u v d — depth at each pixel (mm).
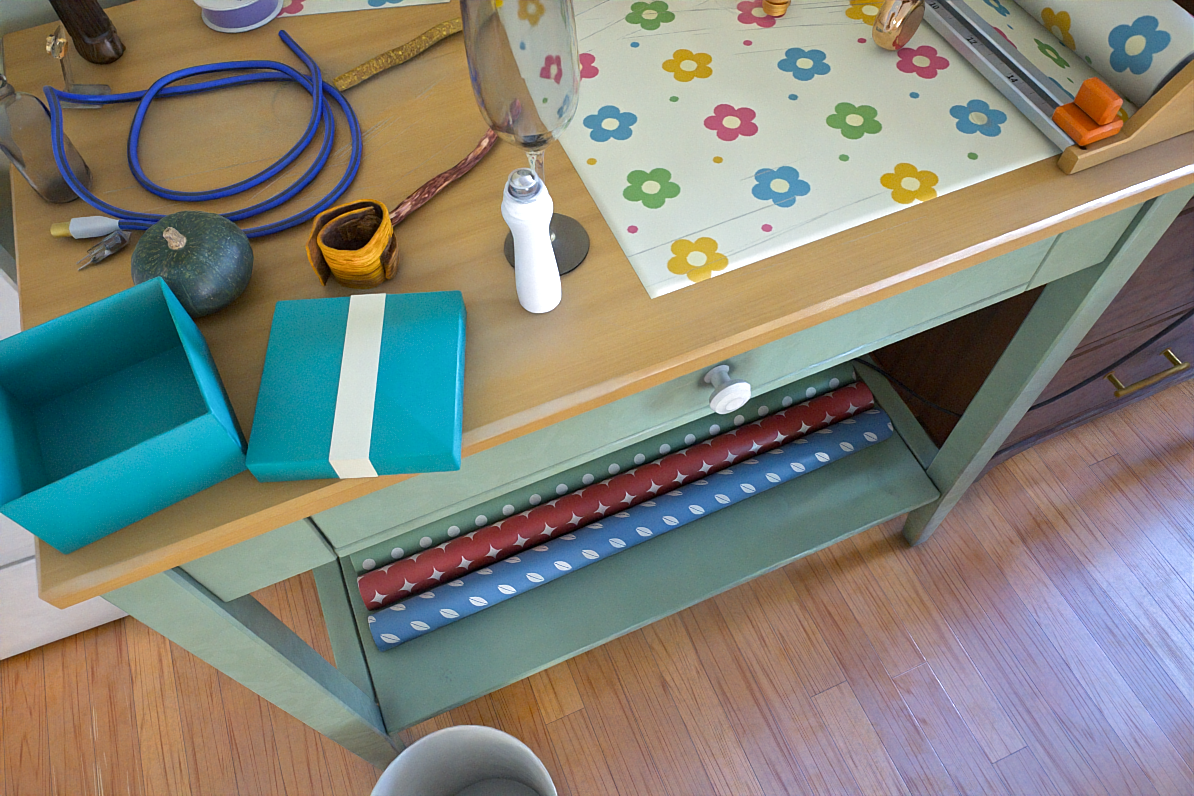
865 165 609
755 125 634
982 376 1098
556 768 1108
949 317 680
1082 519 1268
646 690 1157
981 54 644
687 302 548
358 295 531
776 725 1128
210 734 1144
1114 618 1189
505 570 1011
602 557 1038
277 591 1248
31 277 577
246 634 613
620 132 635
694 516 1057
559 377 521
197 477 476
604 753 1116
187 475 470
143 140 647
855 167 608
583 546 1025
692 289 554
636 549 1064
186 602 543
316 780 1110
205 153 637
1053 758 1096
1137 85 599
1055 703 1132
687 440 1106
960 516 1277
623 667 1174
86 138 650
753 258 566
